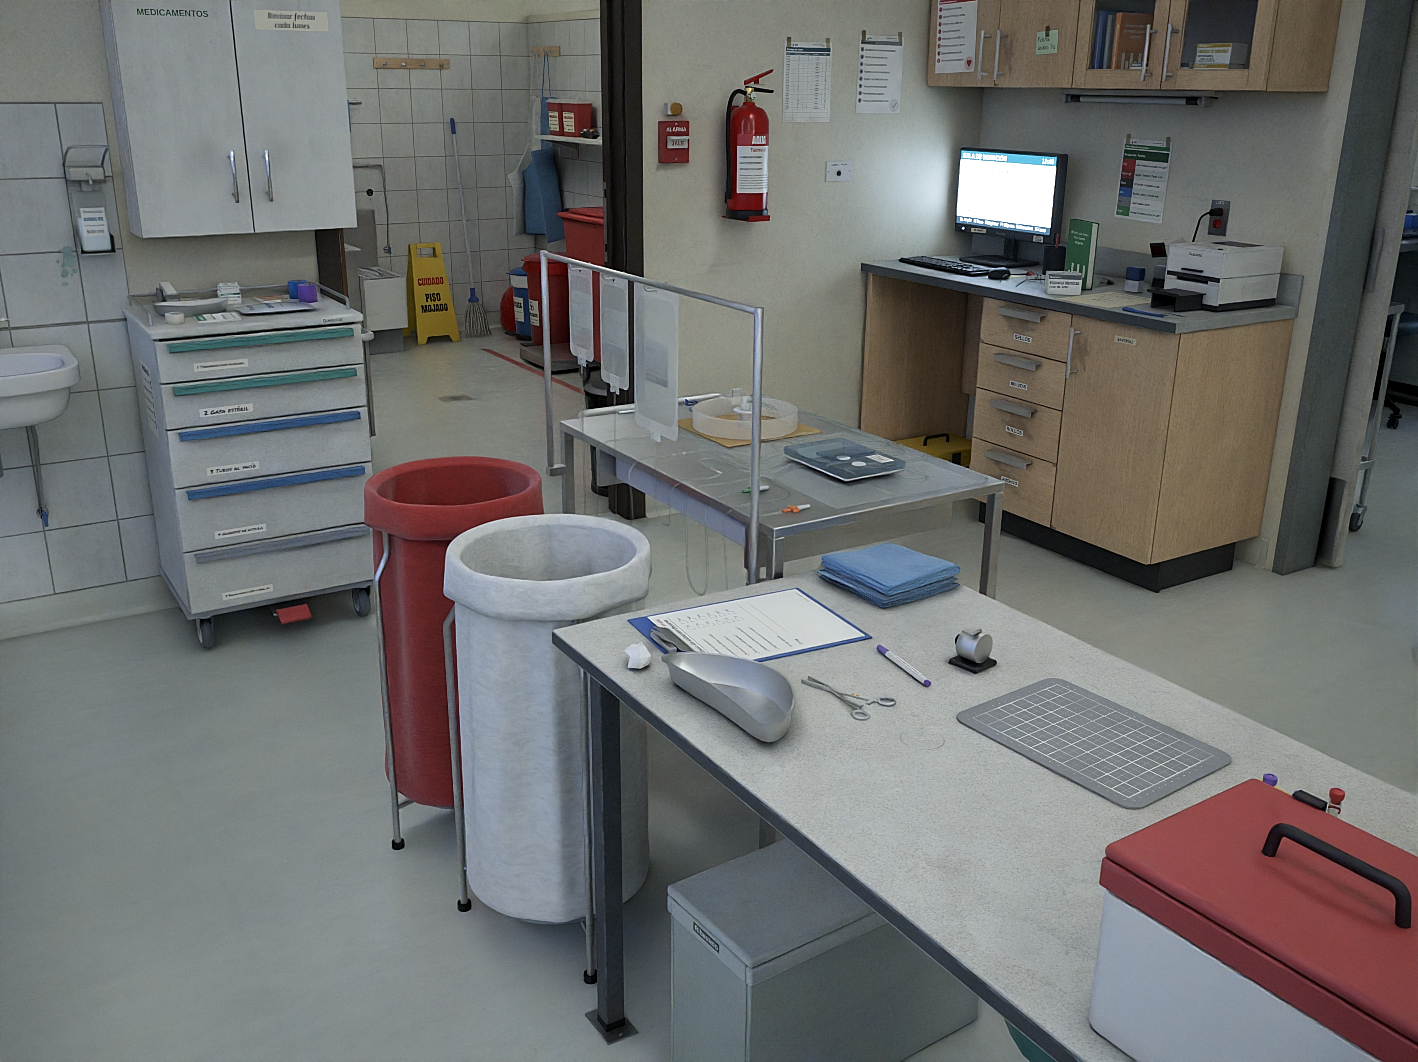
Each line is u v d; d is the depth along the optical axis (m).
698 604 2.143
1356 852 1.125
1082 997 1.231
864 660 1.942
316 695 3.458
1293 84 3.864
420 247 7.944
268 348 3.513
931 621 2.085
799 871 2.092
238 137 3.571
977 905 1.367
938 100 5.074
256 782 3.030
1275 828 1.106
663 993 2.345
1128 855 1.118
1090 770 1.631
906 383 5.336
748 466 2.594
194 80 3.472
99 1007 2.295
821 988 2.002
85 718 3.322
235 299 3.747
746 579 4.290
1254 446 4.265
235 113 3.549
